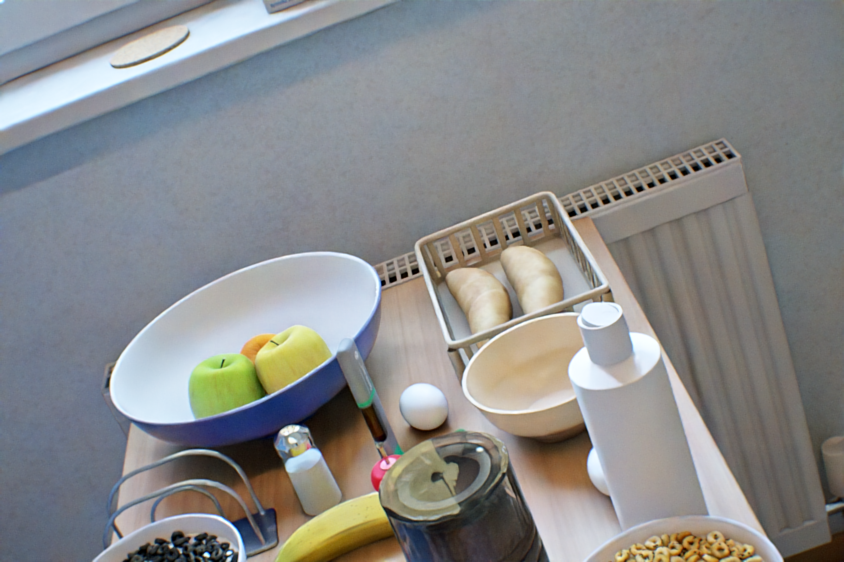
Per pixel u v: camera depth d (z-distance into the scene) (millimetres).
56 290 1581
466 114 1539
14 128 1443
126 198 1538
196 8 1607
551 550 1008
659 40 1524
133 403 1294
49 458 1687
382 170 1559
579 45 1516
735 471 1697
